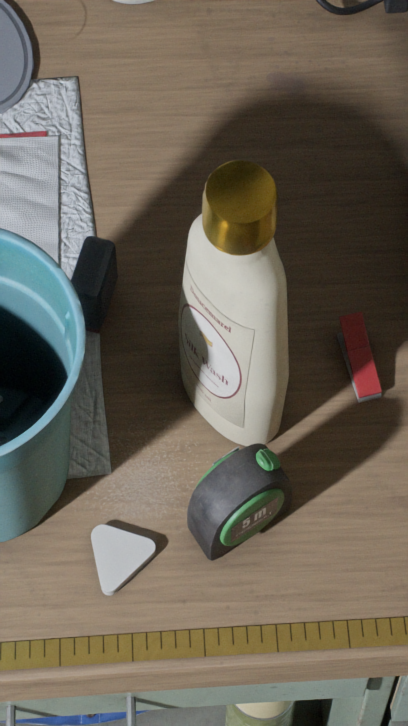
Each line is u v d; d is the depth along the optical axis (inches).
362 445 42.71
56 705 43.76
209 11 50.27
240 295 36.90
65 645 39.78
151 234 46.04
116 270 44.19
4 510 39.19
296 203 46.65
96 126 47.97
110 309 44.75
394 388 43.59
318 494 41.97
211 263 37.04
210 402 41.64
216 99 48.54
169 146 47.63
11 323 40.85
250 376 39.30
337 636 39.98
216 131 47.93
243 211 35.07
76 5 50.32
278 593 40.57
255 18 50.15
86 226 46.11
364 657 39.82
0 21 49.73
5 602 40.38
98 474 42.15
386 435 42.86
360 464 42.42
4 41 49.33
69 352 38.59
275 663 39.73
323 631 40.04
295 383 43.63
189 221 46.29
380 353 44.14
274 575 40.82
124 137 47.78
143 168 47.21
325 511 41.73
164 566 40.90
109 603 40.39
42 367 41.60
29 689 39.95
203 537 40.13
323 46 49.61
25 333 40.91
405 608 40.42
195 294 38.57
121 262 45.55
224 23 50.04
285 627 40.08
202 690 43.59
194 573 40.82
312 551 41.16
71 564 40.91
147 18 50.10
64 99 48.42
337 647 39.83
